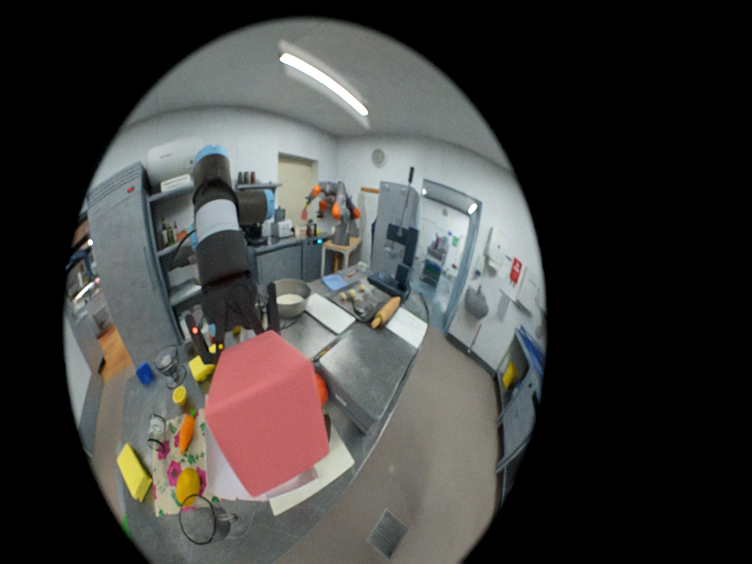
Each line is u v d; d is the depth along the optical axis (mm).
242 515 245
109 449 572
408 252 900
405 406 1389
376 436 397
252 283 207
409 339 705
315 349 654
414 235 825
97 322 1630
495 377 1353
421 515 641
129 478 162
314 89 1041
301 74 786
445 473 808
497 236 893
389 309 799
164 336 1315
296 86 988
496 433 794
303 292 866
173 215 1371
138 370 410
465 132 590
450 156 1121
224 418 80
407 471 937
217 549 169
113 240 595
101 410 784
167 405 408
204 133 1140
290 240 2114
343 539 657
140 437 290
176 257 1613
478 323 1583
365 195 2615
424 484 814
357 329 566
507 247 842
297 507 275
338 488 306
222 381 105
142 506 150
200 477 284
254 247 1854
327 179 2811
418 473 898
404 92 673
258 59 508
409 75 418
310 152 2290
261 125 1559
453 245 4666
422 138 1332
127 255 766
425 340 2134
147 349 1182
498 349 1281
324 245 2058
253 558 176
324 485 313
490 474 535
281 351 128
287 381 95
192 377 512
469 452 836
